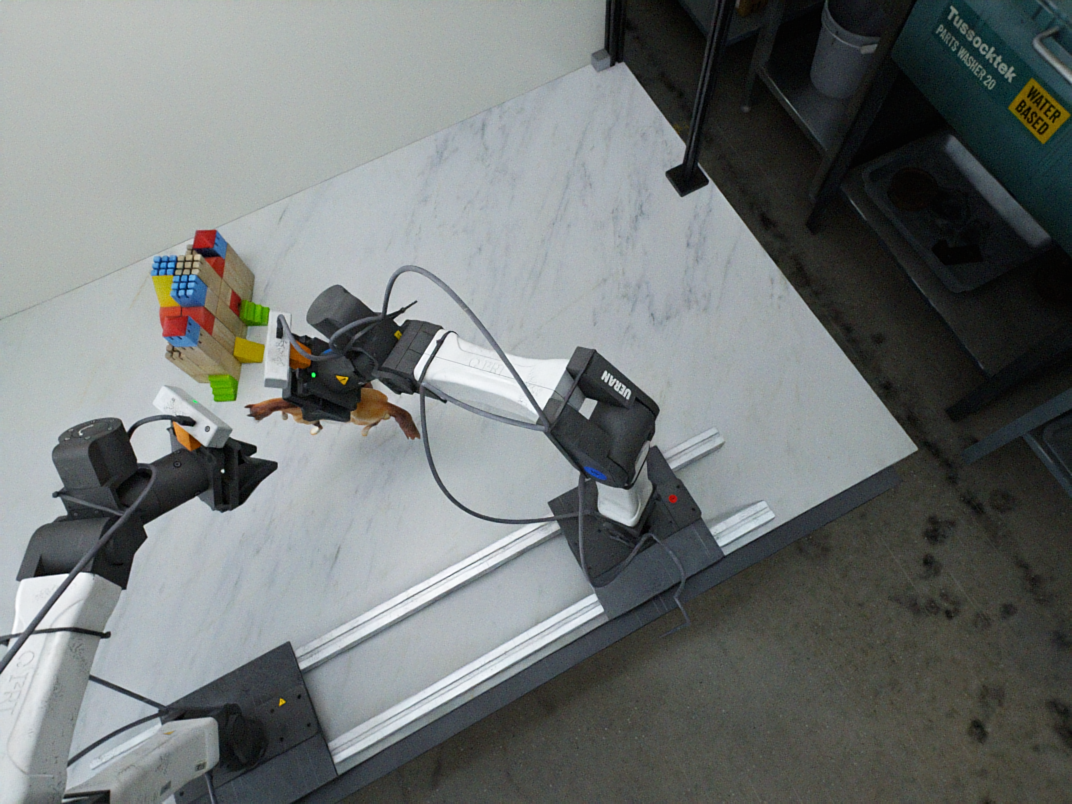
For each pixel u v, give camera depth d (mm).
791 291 1233
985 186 1900
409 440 1162
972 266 1837
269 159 1257
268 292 1274
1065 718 1660
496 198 1330
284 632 1060
